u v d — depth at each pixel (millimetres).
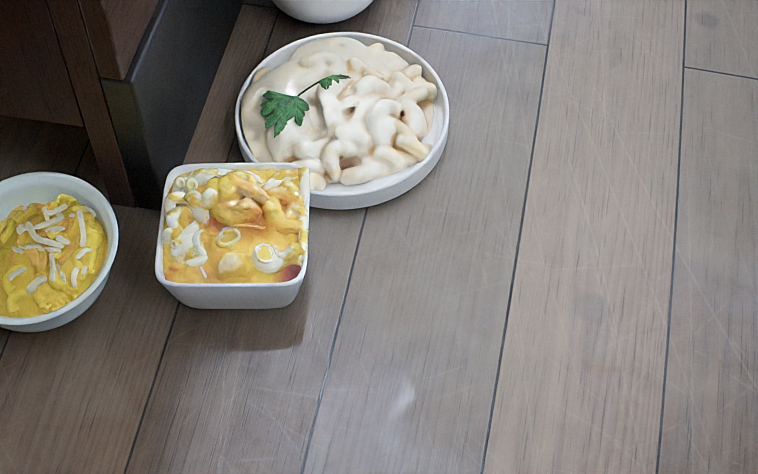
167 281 848
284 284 847
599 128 995
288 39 1054
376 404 851
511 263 919
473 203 951
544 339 880
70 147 986
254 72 1005
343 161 959
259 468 822
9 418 843
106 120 856
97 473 819
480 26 1063
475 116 1003
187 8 911
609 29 1062
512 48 1048
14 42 800
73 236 863
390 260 921
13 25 784
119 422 842
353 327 887
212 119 1002
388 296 902
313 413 847
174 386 859
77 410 847
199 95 987
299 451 830
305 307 897
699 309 894
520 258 921
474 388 858
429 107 999
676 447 829
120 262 920
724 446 829
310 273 914
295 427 840
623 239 931
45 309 842
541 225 939
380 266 918
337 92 964
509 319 890
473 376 863
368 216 944
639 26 1064
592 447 830
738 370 864
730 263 918
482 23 1065
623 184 962
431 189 959
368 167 952
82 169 973
